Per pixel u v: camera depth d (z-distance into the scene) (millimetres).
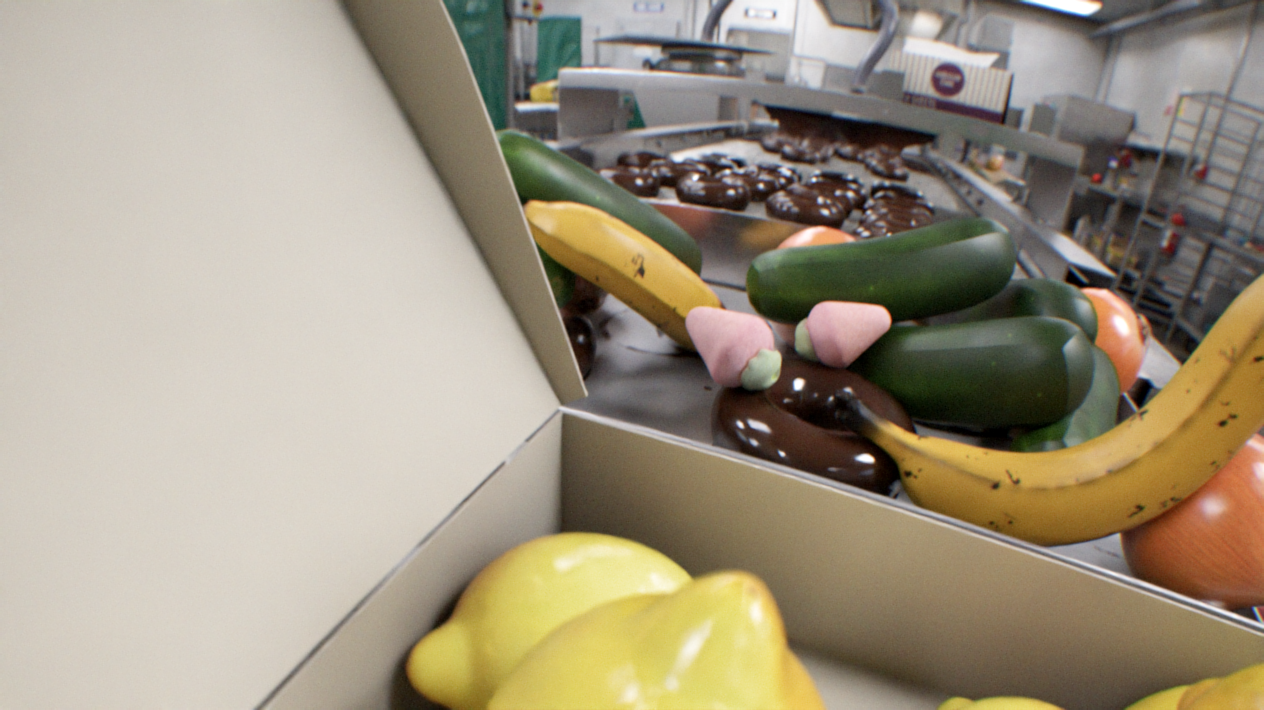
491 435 163
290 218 122
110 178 90
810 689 83
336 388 127
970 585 154
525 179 257
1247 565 138
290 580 112
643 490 192
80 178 85
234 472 106
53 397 81
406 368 144
